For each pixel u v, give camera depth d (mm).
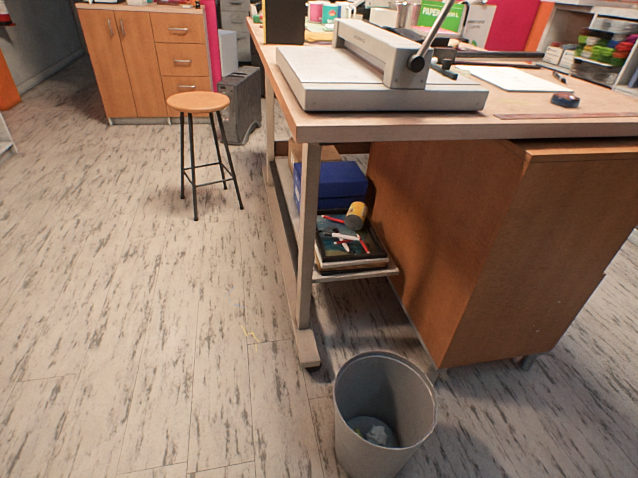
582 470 1101
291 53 948
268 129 1992
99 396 1197
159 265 1731
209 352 1359
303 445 1112
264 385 1265
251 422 1159
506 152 821
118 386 1229
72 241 1837
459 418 1211
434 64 874
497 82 1028
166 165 2587
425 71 710
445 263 1105
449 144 1038
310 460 1079
